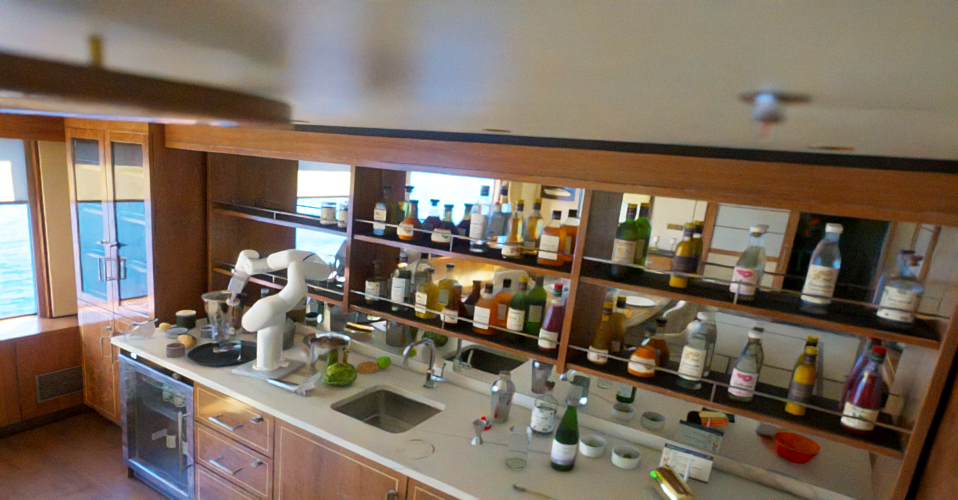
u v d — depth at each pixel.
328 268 2.177
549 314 1.892
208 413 2.182
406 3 0.282
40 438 2.962
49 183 2.995
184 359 2.289
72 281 3.195
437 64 0.464
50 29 0.450
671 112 0.678
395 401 2.198
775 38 0.291
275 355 2.216
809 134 0.811
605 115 0.786
